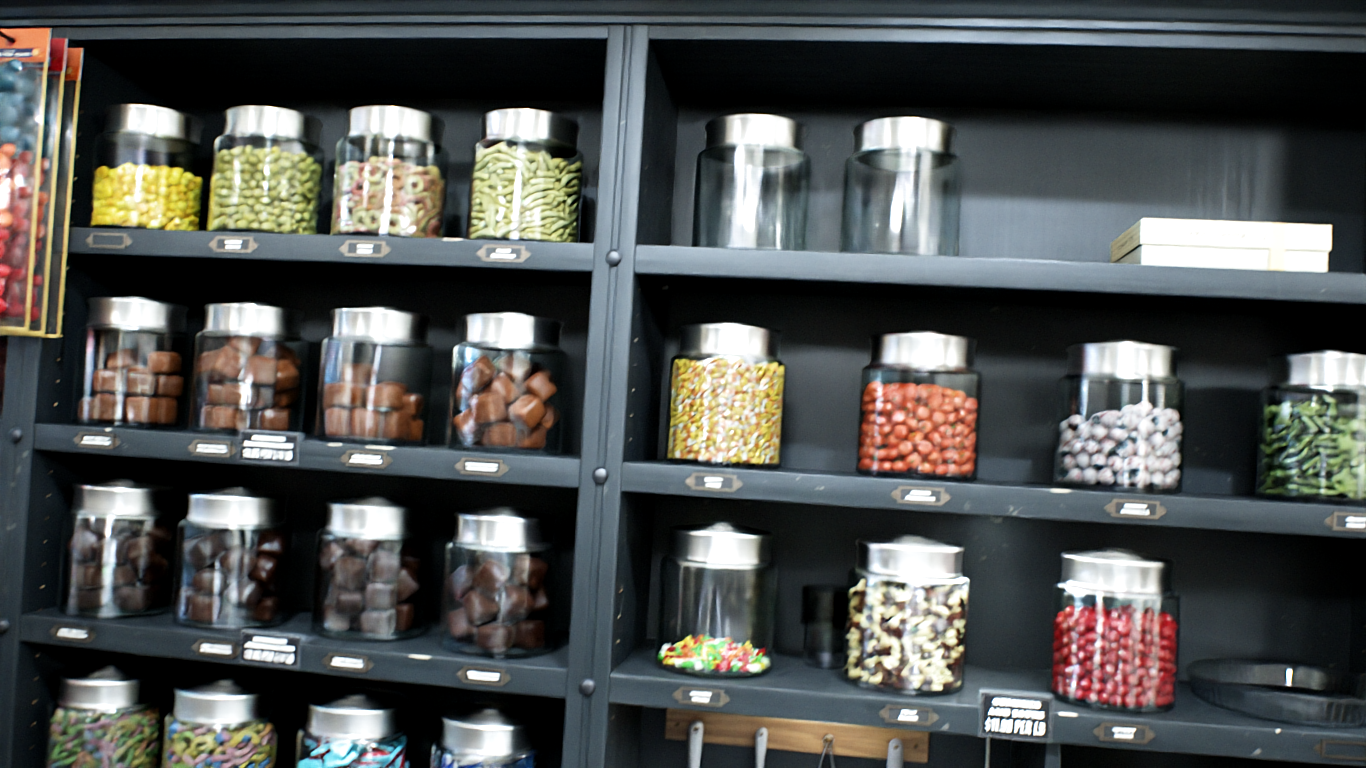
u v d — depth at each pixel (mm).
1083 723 1507
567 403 1949
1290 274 1498
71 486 1847
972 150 1872
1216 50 1534
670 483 1604
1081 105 1820
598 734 1596
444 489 1972
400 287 2003
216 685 1758
